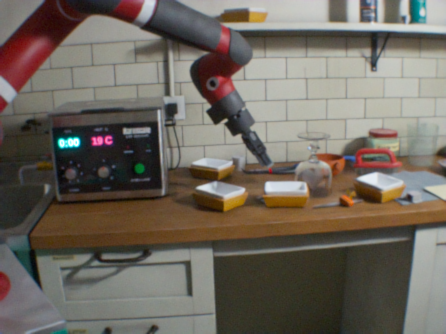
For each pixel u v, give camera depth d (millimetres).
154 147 1389
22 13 1595
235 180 1616
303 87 1755
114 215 1321
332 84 1763
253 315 1966
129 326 1301
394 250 1459
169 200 1434
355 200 1358
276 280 1934
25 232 1207
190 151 1776
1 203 1648
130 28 1650
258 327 1984
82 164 1380
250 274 1915
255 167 1771
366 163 1622
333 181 1570
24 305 893
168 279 1283
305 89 1758
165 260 1260
